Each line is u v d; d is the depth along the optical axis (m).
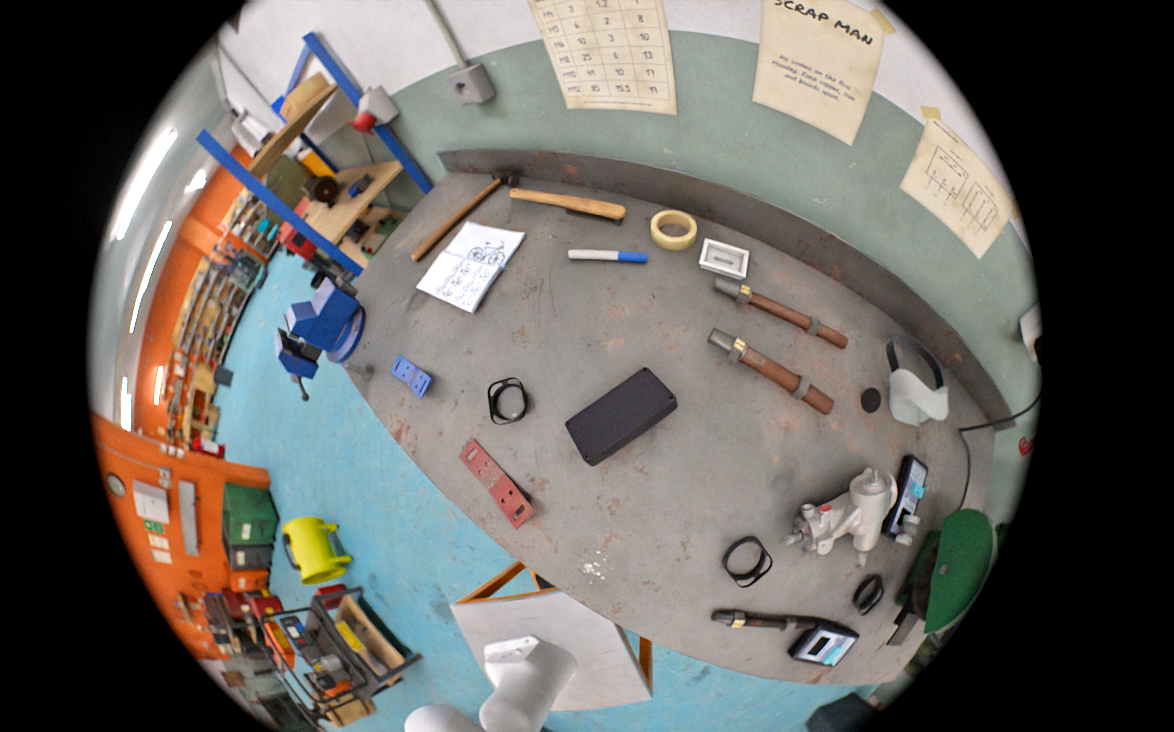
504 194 0.610
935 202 0.099
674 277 0.420
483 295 0.501
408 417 0.459
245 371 2.834
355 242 1.406
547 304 0.461
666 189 0.435
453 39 0.281
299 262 3.200
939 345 0.199
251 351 2.946
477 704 0.747
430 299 0.544
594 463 0.324
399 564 1.201
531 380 0.422
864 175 0.181
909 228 0.168
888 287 0.250
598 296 0.442
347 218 0.745
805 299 0.348
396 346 0.526
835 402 0.287
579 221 0.512
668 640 0.238
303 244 1.386
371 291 0.627
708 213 0.426
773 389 0.324
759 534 0.265
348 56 0.328
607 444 0.318
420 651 0.953
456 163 0.682
